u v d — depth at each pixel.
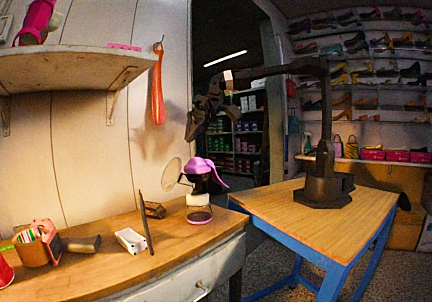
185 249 0.338
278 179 1.455
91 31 0.380
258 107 3.720
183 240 0.373
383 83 0.953
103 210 0.470
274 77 1.355
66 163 0.385
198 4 1.652
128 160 0.533
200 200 0.437
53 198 0.352
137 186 0.559
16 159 0.265
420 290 0.339
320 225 0.358
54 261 0.216
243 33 2.423
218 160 4.560
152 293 0.261
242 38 2.596
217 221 0.464
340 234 0.302
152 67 0.565
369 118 1.126
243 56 3.381
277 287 0.813
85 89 0.406
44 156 0.334
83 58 0.235
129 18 0.464
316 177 0.486
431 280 0.324
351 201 0.450
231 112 0.502
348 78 1.232
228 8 1.759
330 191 0.462
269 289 0.803
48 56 0.178
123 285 0.226
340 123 1.465
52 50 0.171
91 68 0.287
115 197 0.501
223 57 3.418
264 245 1.469
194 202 0.436
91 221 0.438
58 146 0.365
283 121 1.388
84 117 0.418
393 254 0.821
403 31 0.724
